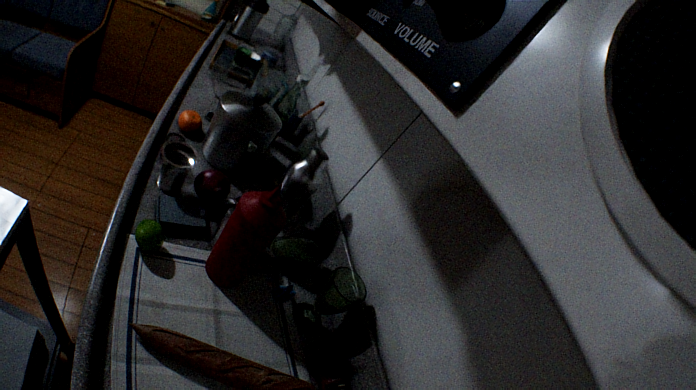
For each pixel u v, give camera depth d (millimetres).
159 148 619
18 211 308
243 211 410
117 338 320
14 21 945
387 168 641
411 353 446
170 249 483
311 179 627
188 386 345
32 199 962
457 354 382
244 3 1390
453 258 445
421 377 414
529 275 337
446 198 491
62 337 648
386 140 673
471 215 441
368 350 503
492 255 392
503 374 315
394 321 499
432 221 502
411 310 478
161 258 458
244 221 409
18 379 392
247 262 466
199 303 453
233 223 428
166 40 1538
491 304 368
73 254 1005
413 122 615
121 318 344
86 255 1054
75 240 1050
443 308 430
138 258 427
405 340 466
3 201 289
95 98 1646
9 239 284
